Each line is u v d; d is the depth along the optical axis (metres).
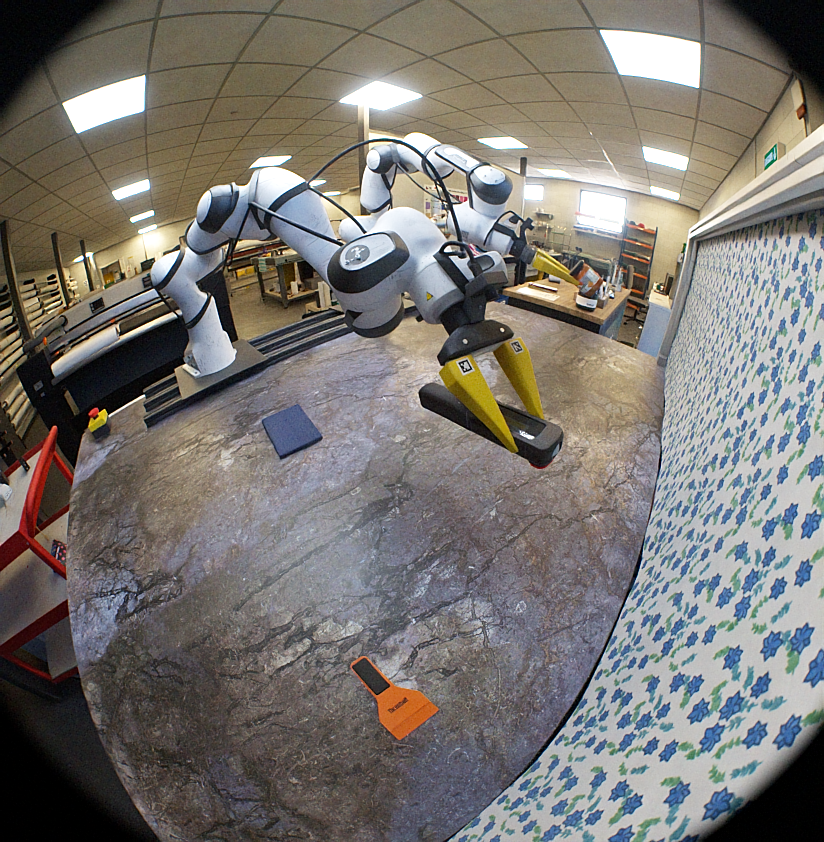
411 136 0.623
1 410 0.999
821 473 0.053
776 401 0.132
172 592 0.289
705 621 0.112
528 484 0.488
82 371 1.197
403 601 0.331
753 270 0.196
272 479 0.495
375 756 0.162
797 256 0.084
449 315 0.350
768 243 0.143
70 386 1.252
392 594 0.339
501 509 0.448
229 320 2.049
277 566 0.360
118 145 0.872
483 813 0.090
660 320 1.908
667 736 0.054
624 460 0.519
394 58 1.055
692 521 0.239
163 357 1.916
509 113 1.983
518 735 0.176
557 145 2.732
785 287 0.116
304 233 0.414
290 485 0.486
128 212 2.910
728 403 0.245
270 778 0.113
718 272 0.372
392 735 0.186
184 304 0.625
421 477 0.507
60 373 0.954
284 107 1.613
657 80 0.577
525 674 0.240
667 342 0.870
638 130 1.433
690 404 0.434
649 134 1.407
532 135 2.557
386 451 0.560
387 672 0.253
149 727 0.103
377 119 2.348
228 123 1.565
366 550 0.393
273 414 0.639
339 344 0.969
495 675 0.245
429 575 0.362
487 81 1.353
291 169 4.346
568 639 0.268
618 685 0.159
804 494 0.065
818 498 0.050
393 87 1.534
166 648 0.215
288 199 0.360
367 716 0.205
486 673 0.248
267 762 0.131
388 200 0.900
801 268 0.082
